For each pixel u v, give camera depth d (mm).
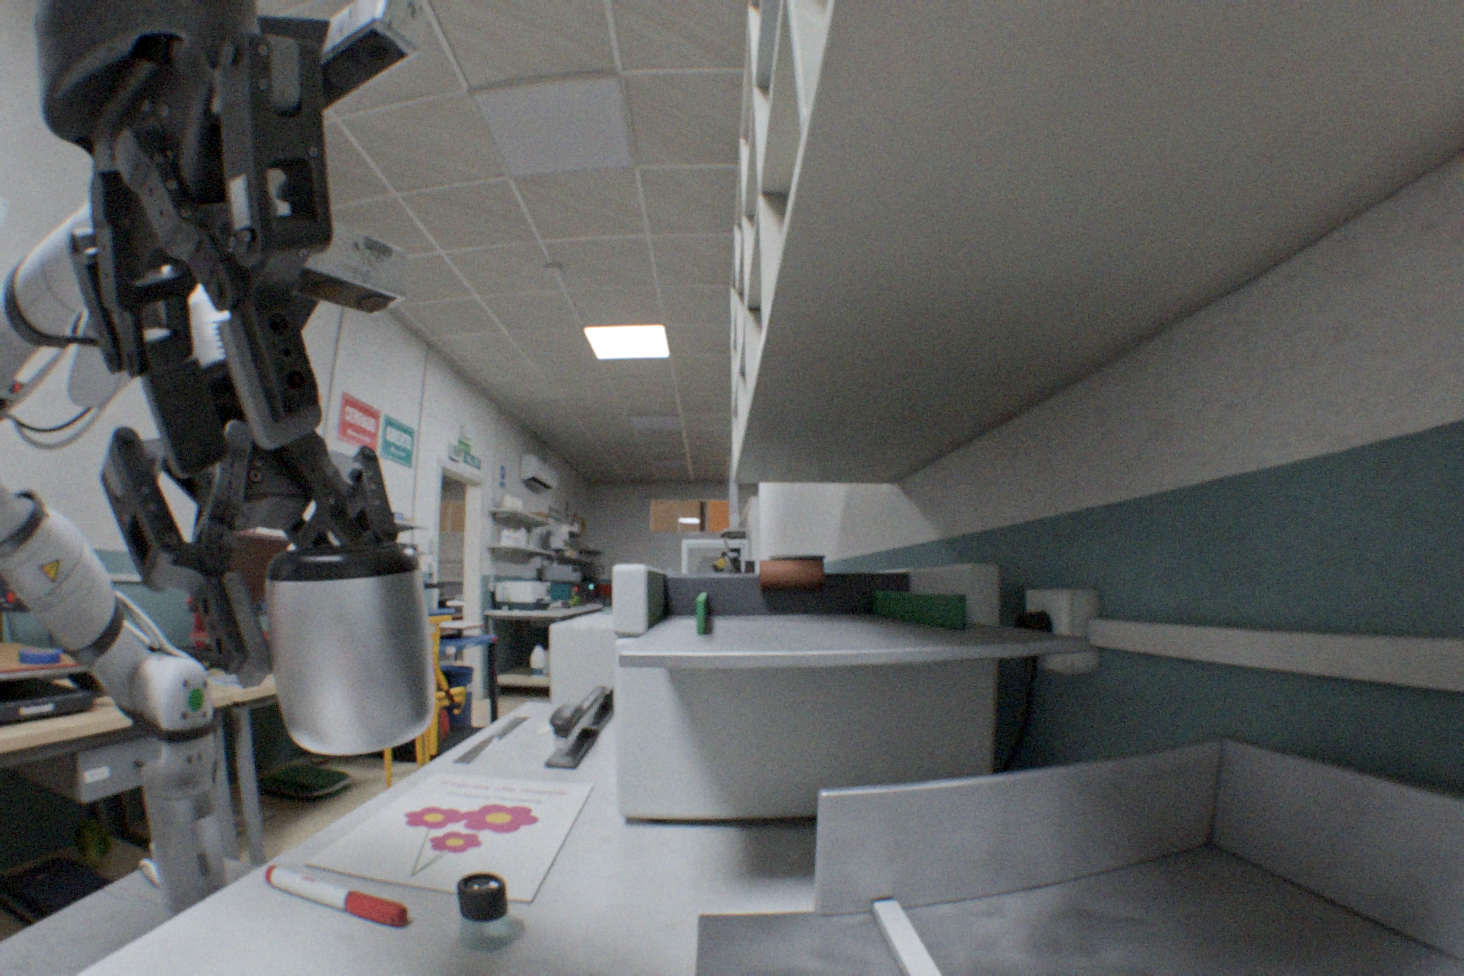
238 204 101
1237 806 250
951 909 260
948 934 237
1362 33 89
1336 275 215
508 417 6399
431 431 4498
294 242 115
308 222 118
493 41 1602
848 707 578
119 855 1221
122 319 130
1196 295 325
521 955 330
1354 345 212
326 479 229
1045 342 446
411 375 4098
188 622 1970
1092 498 520
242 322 123
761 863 490
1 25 568
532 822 563
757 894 432
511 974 307
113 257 114
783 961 228
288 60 95
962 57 175
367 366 3468
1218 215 234
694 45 1704
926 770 572
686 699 579
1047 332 426
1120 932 207
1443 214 130
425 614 197
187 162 102
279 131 100
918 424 729
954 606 498
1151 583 428
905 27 165
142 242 115
